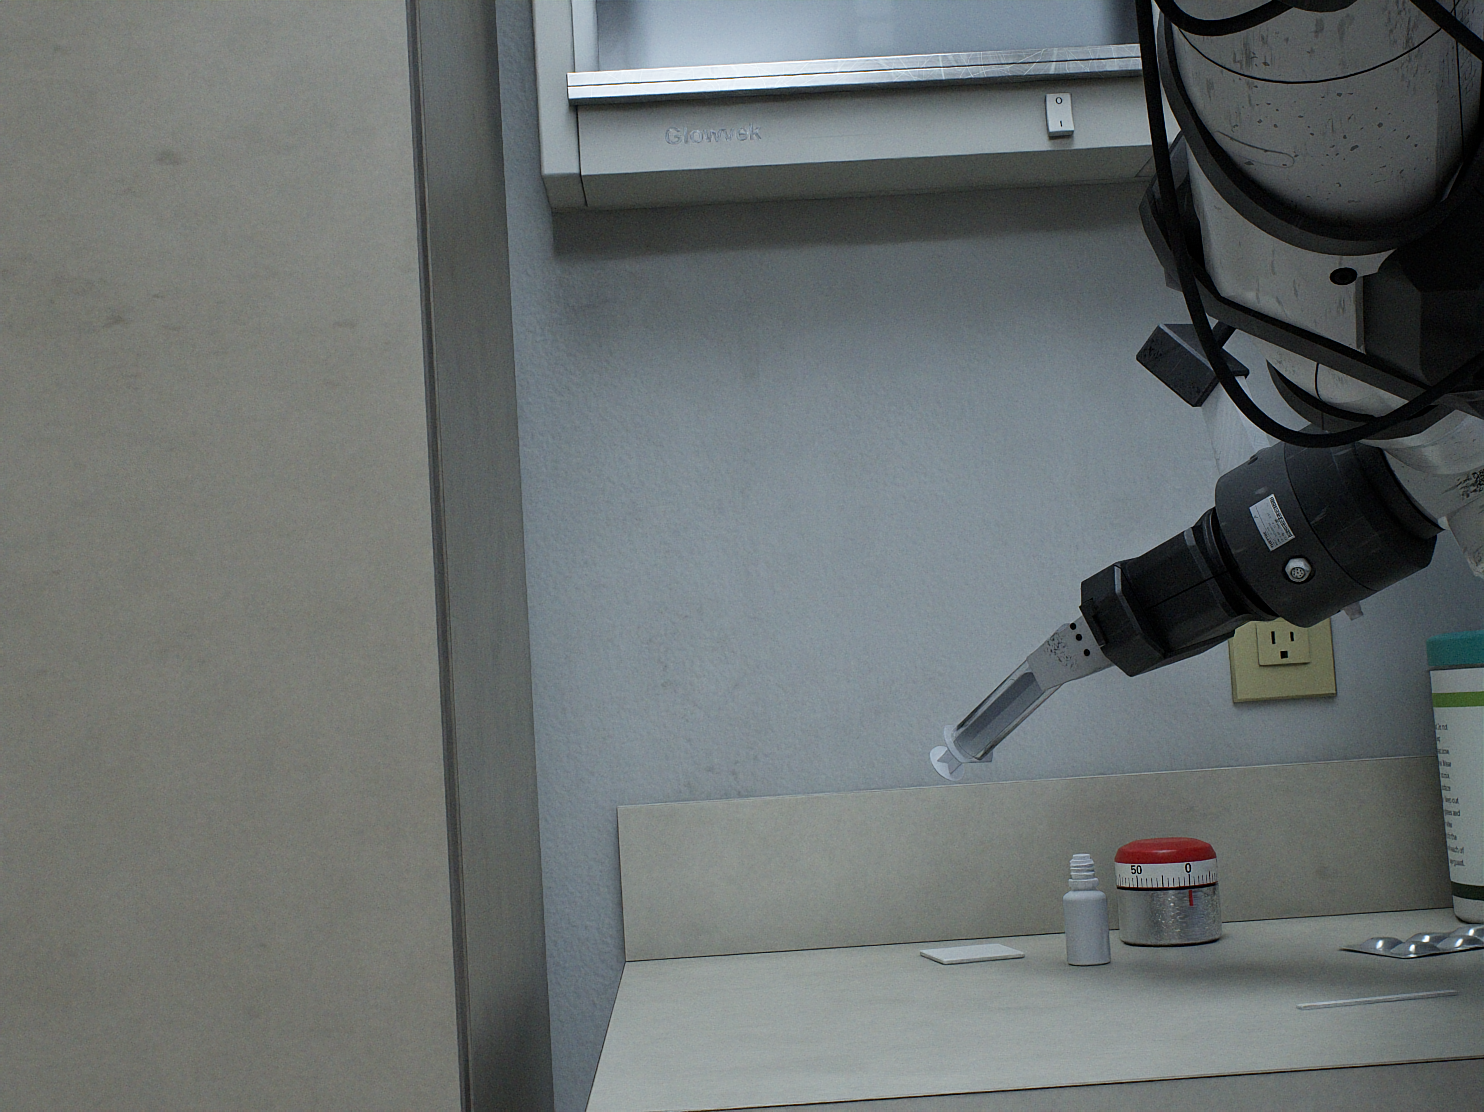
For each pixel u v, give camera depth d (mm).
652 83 1224
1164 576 976
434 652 852
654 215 1324
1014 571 1312
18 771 844
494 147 1253
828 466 1314
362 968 841
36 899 840
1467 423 780
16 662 847
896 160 1243
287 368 860
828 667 1304
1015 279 1327
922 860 1275
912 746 1302
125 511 853
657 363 1316
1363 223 597
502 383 1209
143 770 845
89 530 852
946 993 1051
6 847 841
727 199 1314
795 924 1270
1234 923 1272
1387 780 1287
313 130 868
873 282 1324
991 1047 884
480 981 906
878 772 1300
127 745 846
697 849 1272
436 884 845
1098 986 1042
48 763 844
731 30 1233
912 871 1275
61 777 844
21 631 848
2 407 855
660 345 1317
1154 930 1180
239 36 870
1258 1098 796
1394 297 621
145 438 856
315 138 867
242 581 852
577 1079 1280
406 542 855
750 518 1310
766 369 1318
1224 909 1278
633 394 1314
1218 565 970
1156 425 1322
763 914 1270
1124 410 1322
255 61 869
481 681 987
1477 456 828
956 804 1279
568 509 1307
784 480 1313
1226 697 1310
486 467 1078
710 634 1304
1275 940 1179
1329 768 1287
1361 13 529
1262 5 521
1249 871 1281
